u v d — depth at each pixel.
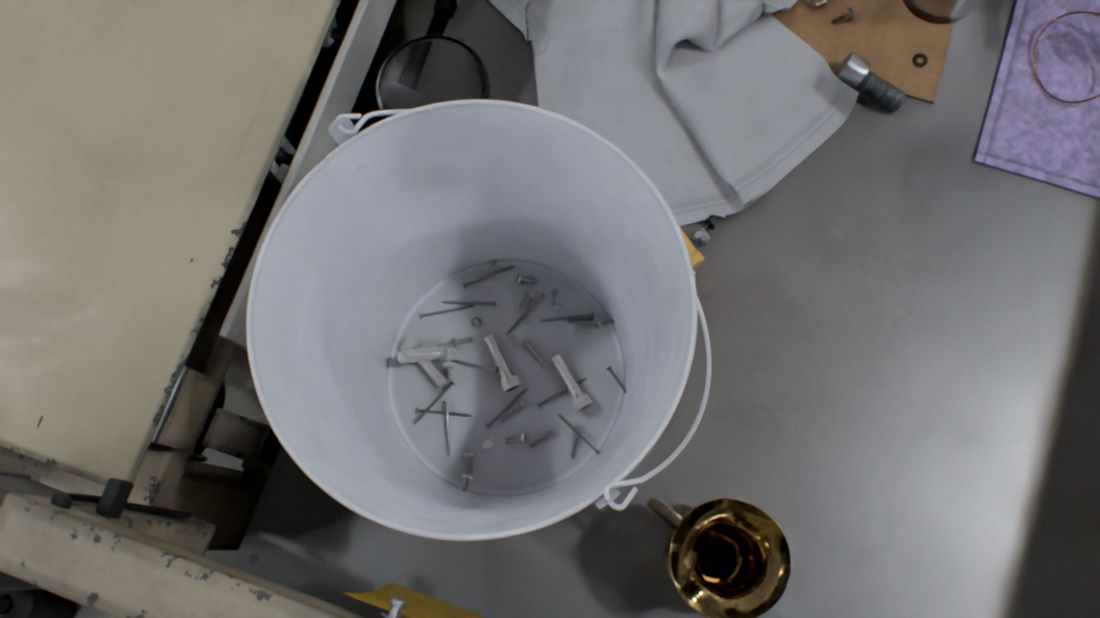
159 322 0.745
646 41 0.947
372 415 0.828
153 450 0.799
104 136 0.782
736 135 0.929
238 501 1.027
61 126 0.786
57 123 0.787
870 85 0.912
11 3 0.814
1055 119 0.917
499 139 0.712
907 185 0.914
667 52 0.922
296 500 0.874
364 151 0.685
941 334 0.881
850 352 0.881
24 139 0.785
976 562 0.836
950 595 0.831
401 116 0.671
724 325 0.892
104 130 0.783
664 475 0.864
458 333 0.896
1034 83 0.926
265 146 0.774
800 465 0.861
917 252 0.899
